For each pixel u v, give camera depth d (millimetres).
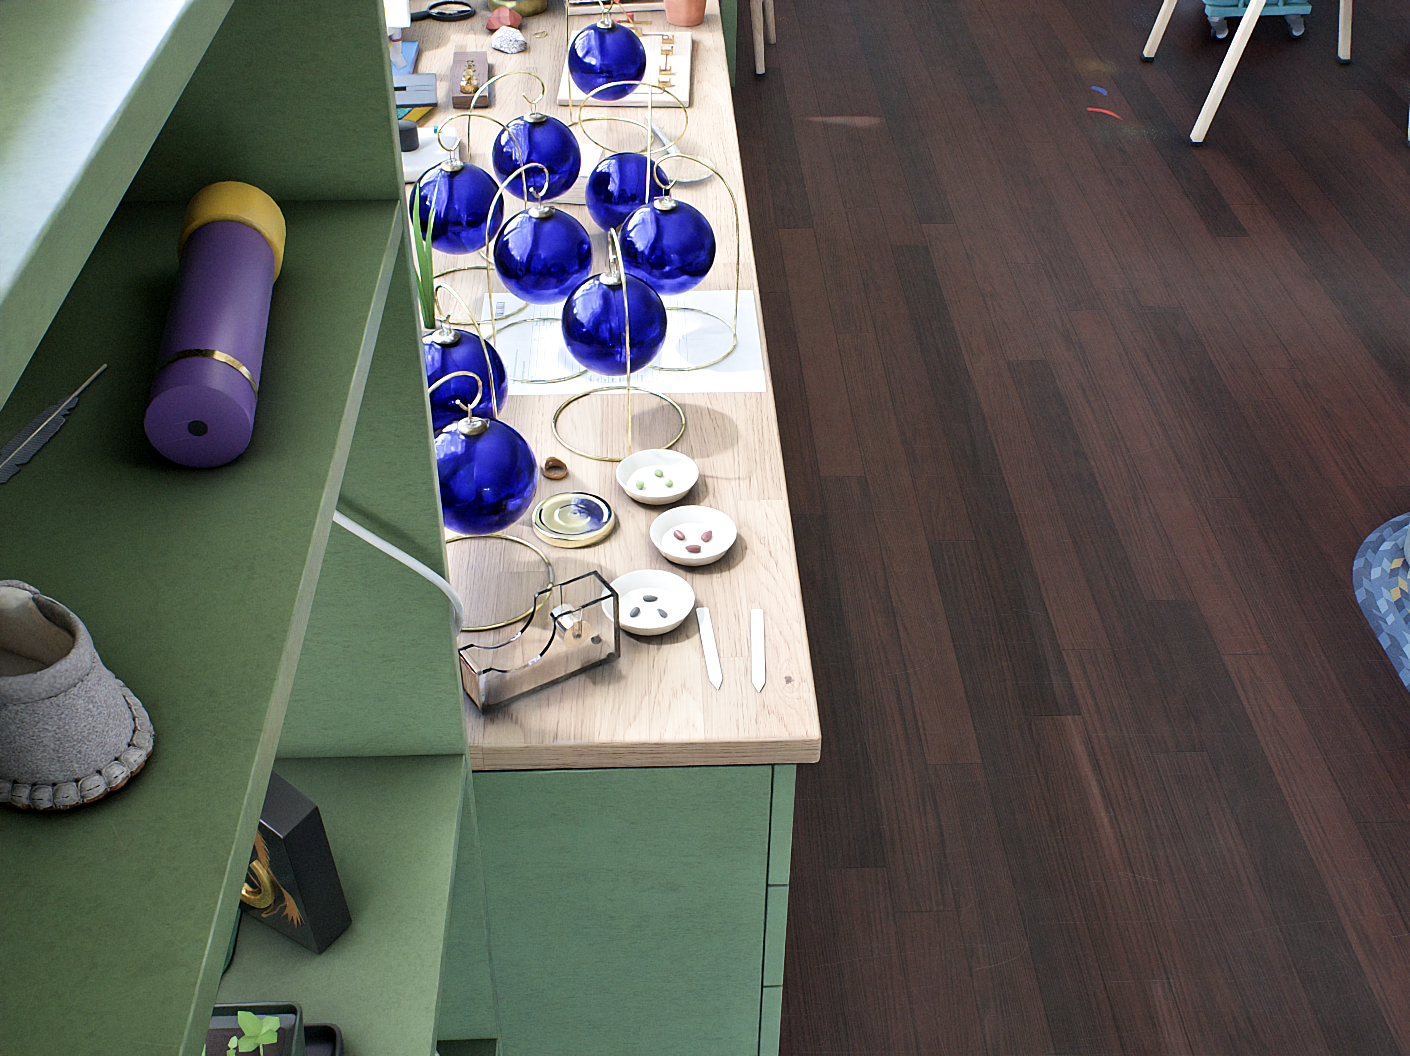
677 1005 1401
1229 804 2237
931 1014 1953
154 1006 444
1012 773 2279
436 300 1362
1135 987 1989
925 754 2308
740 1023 1421
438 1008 950
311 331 739
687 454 1506
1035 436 2972
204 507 629
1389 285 3455
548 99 2188
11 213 346
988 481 2855
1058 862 2149
